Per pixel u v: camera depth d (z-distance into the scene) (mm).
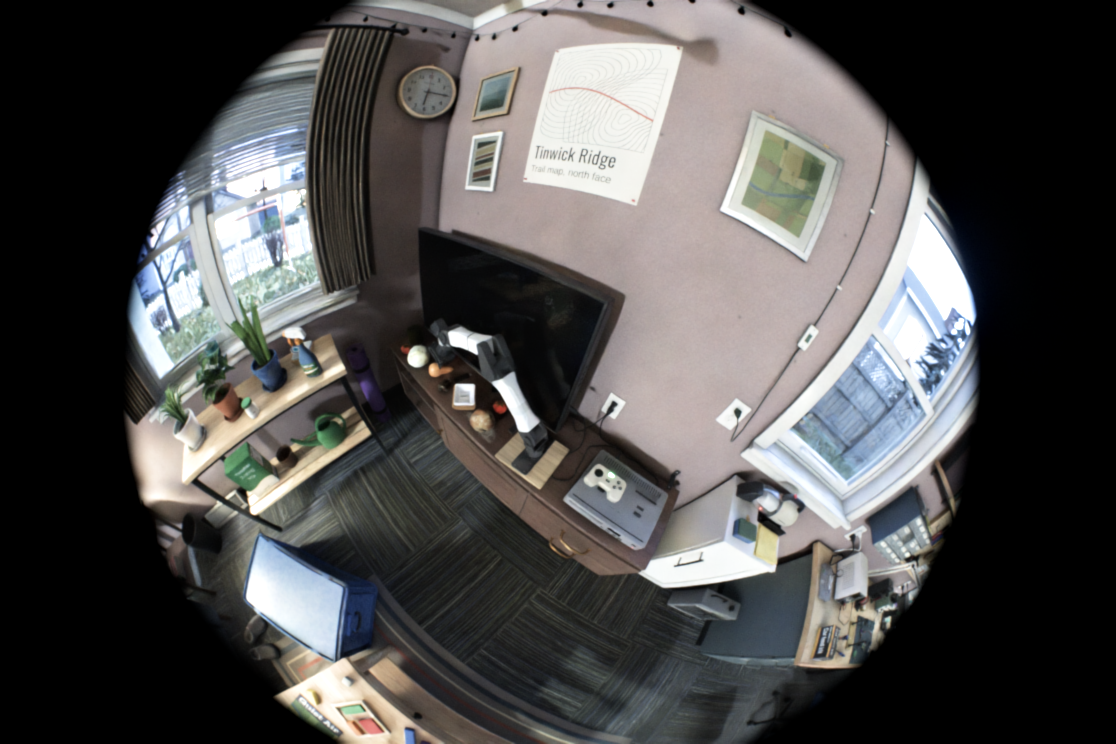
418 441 1343
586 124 462
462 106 599
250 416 415
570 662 580
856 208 151
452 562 890
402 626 555
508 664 539
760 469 619
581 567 996
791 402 490
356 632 371
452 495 1159
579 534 710
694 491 876
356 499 952
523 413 744
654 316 684
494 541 1028
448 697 317
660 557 763
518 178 699
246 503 535
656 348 729
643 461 991
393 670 313
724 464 730
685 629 699
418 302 1307
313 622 259
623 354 819
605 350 858
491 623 697
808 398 436
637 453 993
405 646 477
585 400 1041
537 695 413
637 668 539
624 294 711
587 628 735
